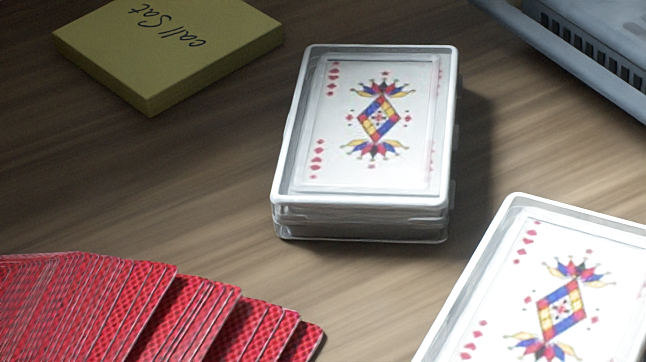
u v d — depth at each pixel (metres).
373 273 0.456
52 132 0.535
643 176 0.485
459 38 0.565
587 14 0.513
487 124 0.517
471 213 0.477
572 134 0.508
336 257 0.464
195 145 0.521
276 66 0.559
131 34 0.569
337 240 0.469
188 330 0.428
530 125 0.514
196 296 0.439
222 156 0.514
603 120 0.513
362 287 0.452
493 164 0.497
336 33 0.575
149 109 0.534
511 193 0.484
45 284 0.449
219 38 0.561
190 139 0.524
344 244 0.469
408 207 0.454
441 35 0.568
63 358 0.419
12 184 0.511
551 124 0.514
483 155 0.502
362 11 0.587
